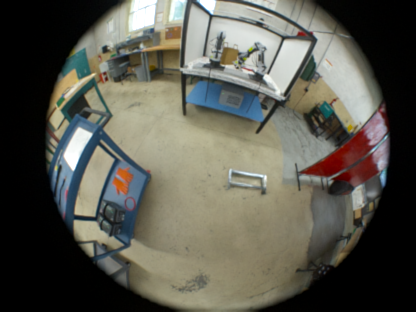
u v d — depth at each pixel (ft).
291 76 2.705
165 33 4.398
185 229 2.338
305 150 5.363
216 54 2.589
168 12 2.786
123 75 6.337
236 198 3.209
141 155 3.344
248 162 4.100
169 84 6.519
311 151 5.489
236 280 1.252
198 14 1.729
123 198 1.985
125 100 4.891
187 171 3.444
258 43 2.264
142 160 3.252
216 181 3.444
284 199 3.373
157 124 4.299
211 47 4.127
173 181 3.141
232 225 2.647
